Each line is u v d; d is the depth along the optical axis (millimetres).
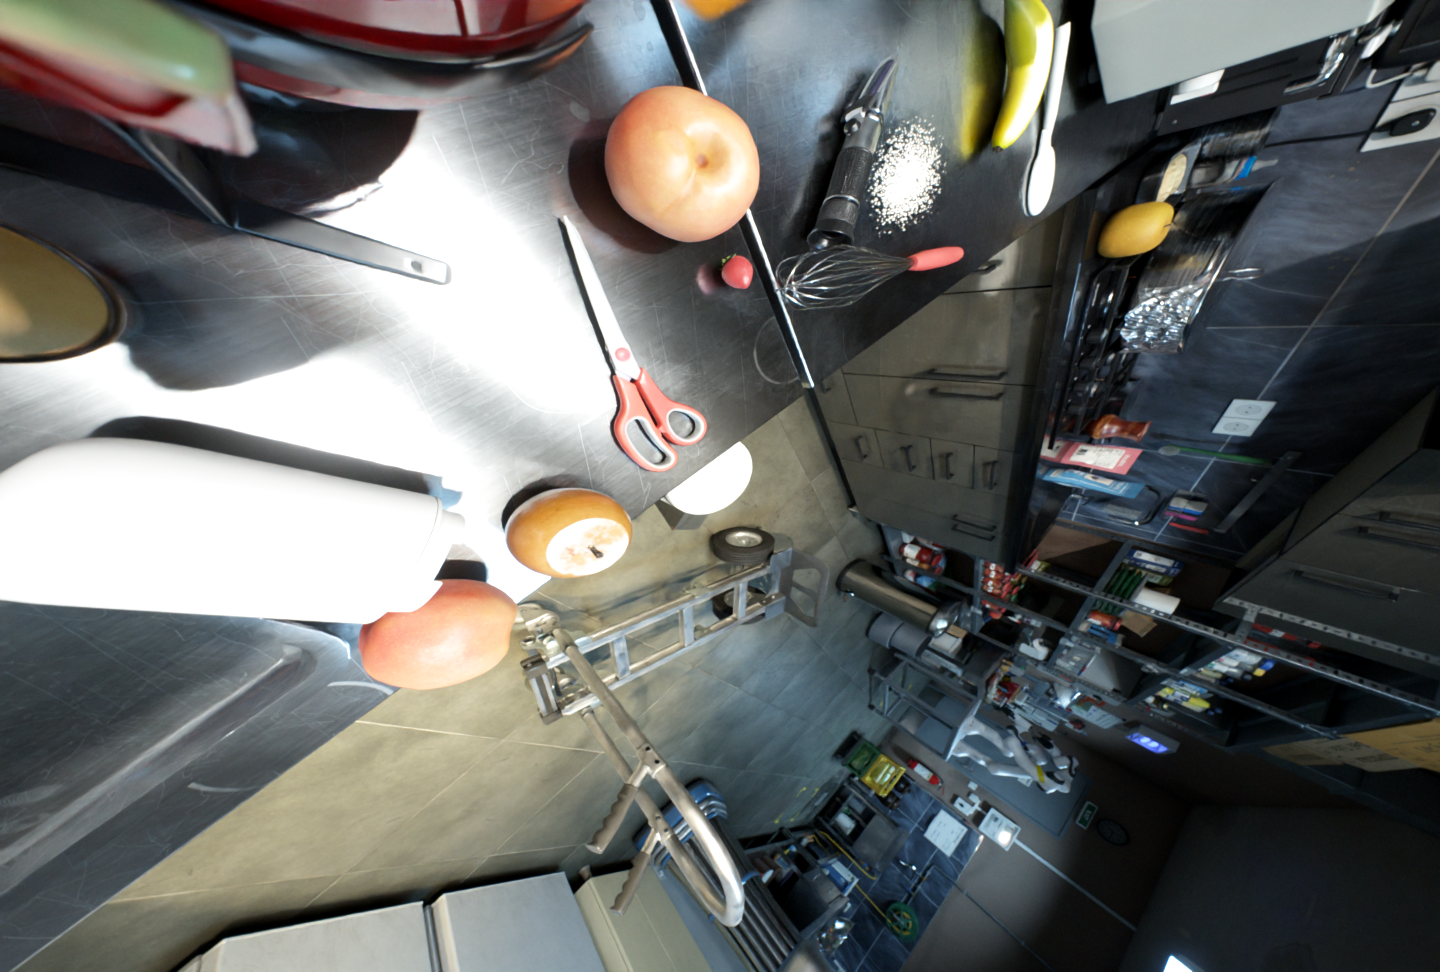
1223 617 1922
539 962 1543
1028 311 880
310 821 1159
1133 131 657
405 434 229
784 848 4167
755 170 214
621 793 745
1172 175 756
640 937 1996
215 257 165
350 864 1299
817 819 5547
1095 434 1278
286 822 1118
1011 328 932
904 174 382
